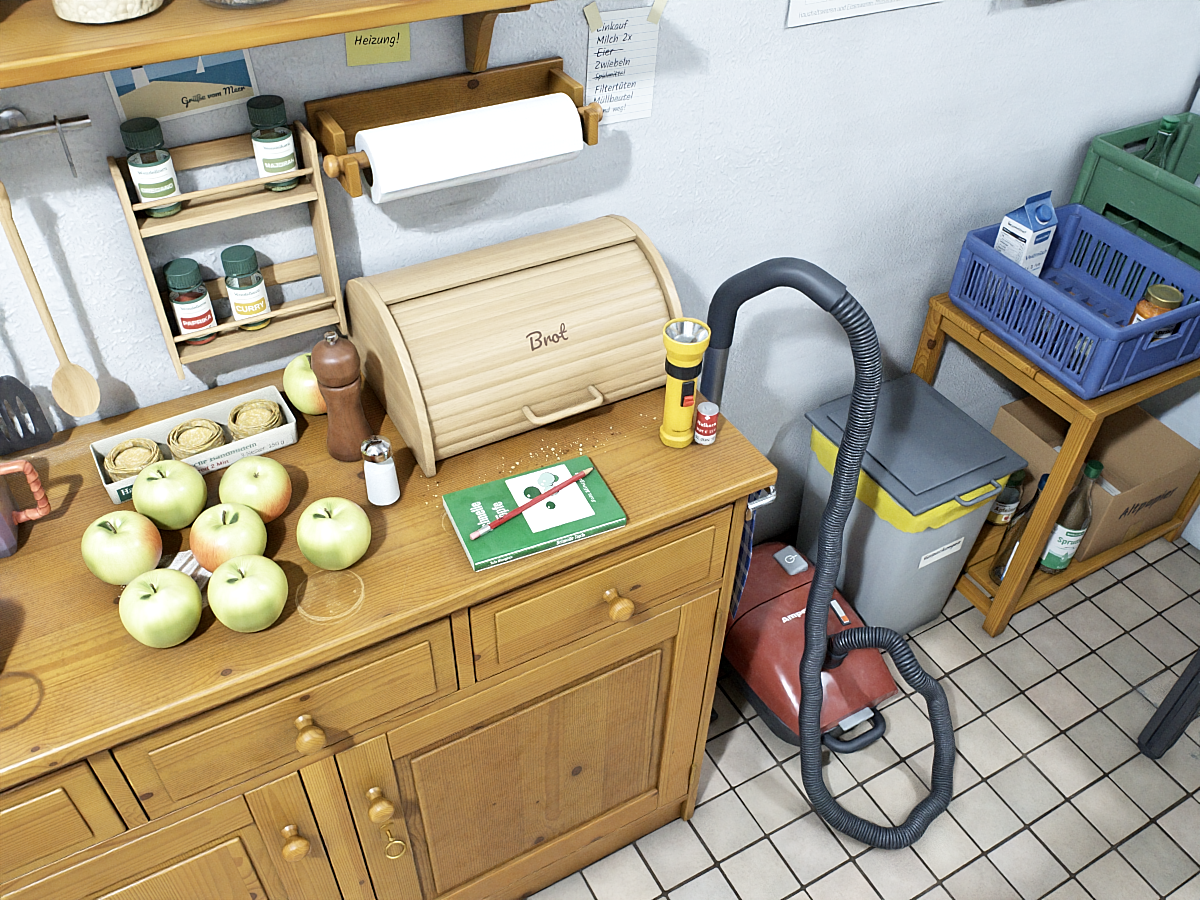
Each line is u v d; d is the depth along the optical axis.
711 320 1.408
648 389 1.282
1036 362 1.767
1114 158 1.840
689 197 1.498
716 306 1.389
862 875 1.701
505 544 1.067
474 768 1.308
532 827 1.492
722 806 1.791
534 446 1.211
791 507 2.177
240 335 1.207
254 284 1.174
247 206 1.101
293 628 0.996
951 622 2.122
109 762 0.964
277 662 0.965
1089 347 1.727
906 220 1.783
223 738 1.016
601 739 1.432
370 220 1.258
